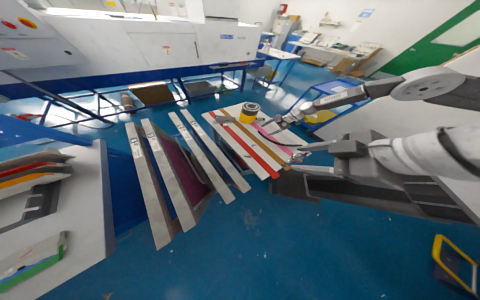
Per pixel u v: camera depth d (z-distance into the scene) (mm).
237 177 399
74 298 678
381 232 1004
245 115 695
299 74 3705
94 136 1476
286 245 902
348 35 3842
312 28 4446
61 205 389
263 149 645
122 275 747
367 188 593
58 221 361
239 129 741
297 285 771
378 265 864
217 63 1523
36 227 348
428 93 256
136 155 428
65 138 467
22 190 379
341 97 363
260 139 695
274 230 960
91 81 1109
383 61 3586
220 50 1448
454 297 785
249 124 782
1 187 332
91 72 1053
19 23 660
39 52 776
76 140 499
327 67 4361
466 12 2417
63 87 1051
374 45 2545
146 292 710
